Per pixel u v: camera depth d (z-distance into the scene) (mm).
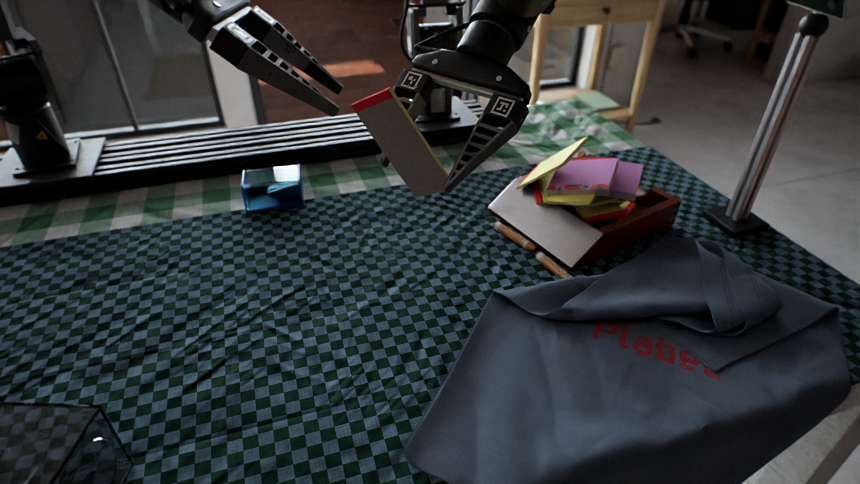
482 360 532
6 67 712
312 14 4942
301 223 736
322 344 554
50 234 716
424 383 513
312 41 4217
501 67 504
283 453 452
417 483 431
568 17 2214
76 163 802
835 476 1256
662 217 706
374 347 550
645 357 537
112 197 794
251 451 454
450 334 566
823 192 2325
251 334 565
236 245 694
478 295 616
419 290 623
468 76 515
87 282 633
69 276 642
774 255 679
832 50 3368
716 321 554
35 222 739
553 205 703
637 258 667
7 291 620
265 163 858
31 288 624
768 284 613
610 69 2906
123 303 604
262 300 608
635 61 2968
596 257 666
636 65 2985
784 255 679
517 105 488
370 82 3451
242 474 437
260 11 486
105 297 612
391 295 616
